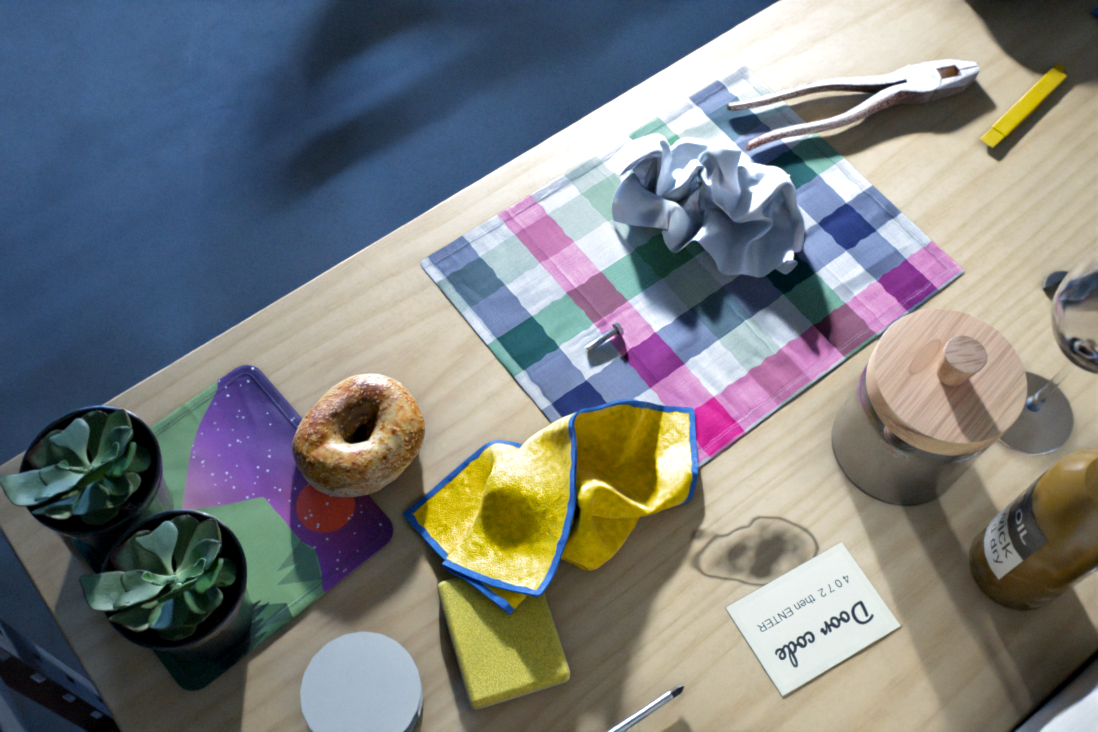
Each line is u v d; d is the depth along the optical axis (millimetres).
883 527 853
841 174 989
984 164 999
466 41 2216
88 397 1871
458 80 2174
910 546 847
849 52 1050
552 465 831
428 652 804
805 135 1007
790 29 1061
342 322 916
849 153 1001
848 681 803
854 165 995
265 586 819
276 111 2132
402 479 859
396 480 859
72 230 2008
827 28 1062
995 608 828
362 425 856
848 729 788
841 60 1046
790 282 941
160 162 2076
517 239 953
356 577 826
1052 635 821
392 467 833
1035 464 878
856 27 1064
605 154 992
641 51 2217
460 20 2239
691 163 944
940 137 1011
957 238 965
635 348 911
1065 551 724
